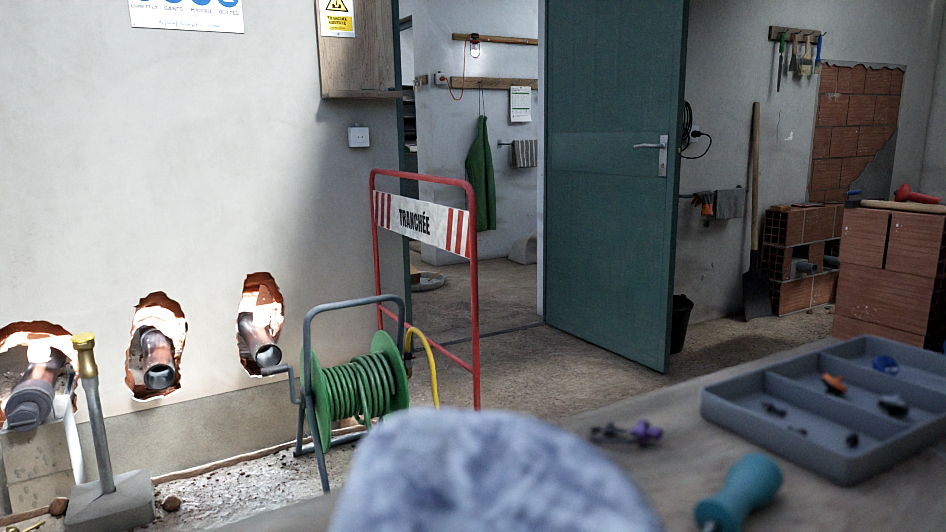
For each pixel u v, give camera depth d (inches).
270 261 104.15
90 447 95.33
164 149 93.10
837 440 21.13
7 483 90.63
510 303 154.41
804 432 21.26
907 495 18.14
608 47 109.05
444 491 11.04
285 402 109.77
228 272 101.05
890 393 24.27
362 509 9.81
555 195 127.66
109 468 70.05
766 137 136.43
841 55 144.67
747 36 127.38
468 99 193.11
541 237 139.68
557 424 22.88
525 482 10.95
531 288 168.52
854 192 148.76
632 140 106.92
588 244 120.60
